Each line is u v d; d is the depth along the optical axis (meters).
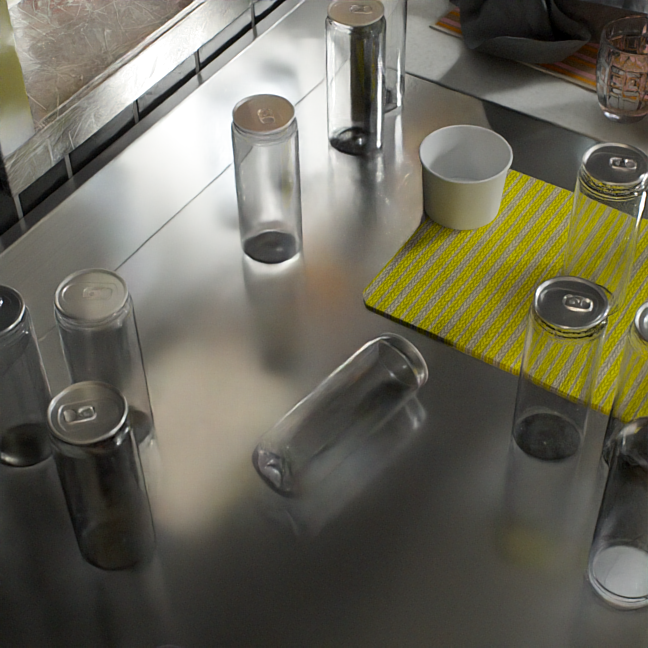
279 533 1.100
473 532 1.098
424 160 1.364
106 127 1.259
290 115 1.224
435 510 1.114
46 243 1.211
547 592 1.055
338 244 1.354
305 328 1.270
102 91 1.210
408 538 1.095
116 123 1.270
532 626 1.034
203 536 1.099
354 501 1.122
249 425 1.184
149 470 1.150
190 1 1.296
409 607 1.048
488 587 1.060
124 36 1.254
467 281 1.306
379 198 1.405
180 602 1.054
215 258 1.342
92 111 1.209
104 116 1.228
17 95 1.109
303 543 1.093
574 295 1.046
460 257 1.331
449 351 1.245
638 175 1.147
